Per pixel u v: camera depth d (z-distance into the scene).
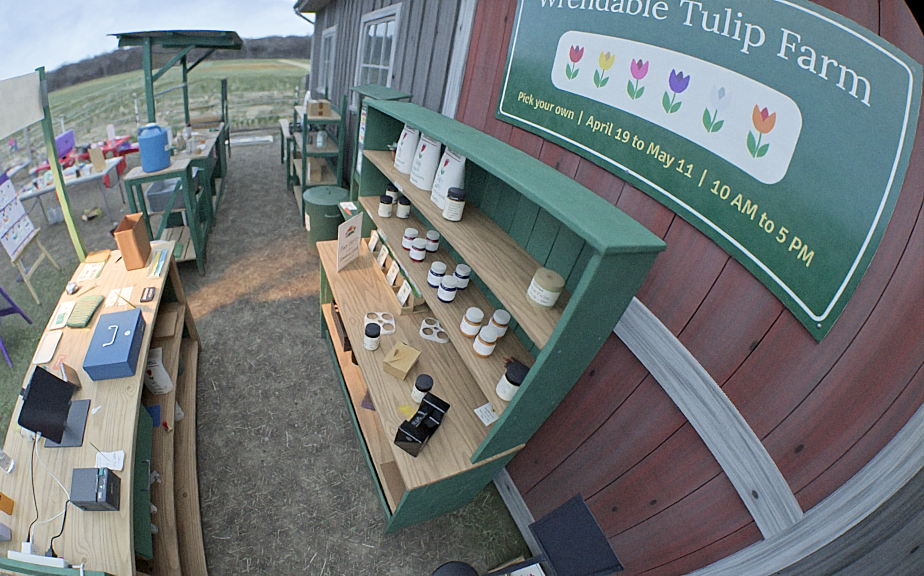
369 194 1.902
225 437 1.810
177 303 1.971
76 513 0.605
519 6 0.993
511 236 1.097
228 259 3.182
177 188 2.340
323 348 2.470
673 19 0.480
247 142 6.513
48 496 0.598
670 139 0.653
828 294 0.300
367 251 1.957
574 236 0.840
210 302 2.679
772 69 0.288
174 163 2.336
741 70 0.372
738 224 0.523
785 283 0.416
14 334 1.928
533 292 0.797
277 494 1.610
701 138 0.561
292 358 2.358
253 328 2.525
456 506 1.570
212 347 2.318
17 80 0.616
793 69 0.232
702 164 0.583
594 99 0.856
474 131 1.127
